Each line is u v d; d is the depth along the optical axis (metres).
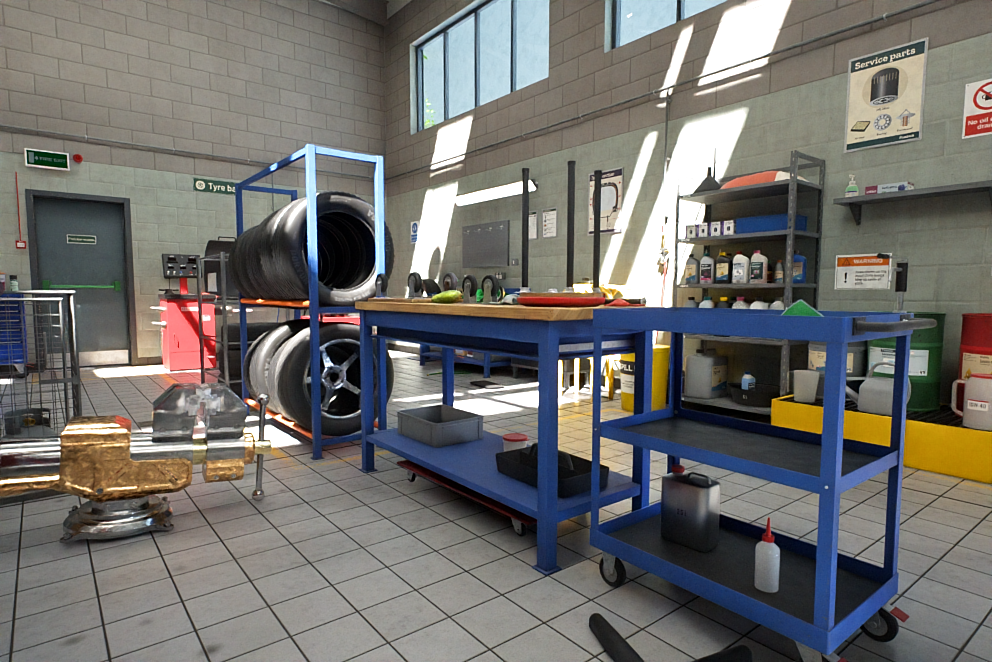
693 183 4.939
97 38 6.825
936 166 3.614
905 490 2.786
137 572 1.949
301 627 1.630
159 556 2.069
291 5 8.171
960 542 2.210
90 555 2.078
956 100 3.523
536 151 6.459
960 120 3.512
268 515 2.442
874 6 3.837
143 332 7.299
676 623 1.656
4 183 6.393
